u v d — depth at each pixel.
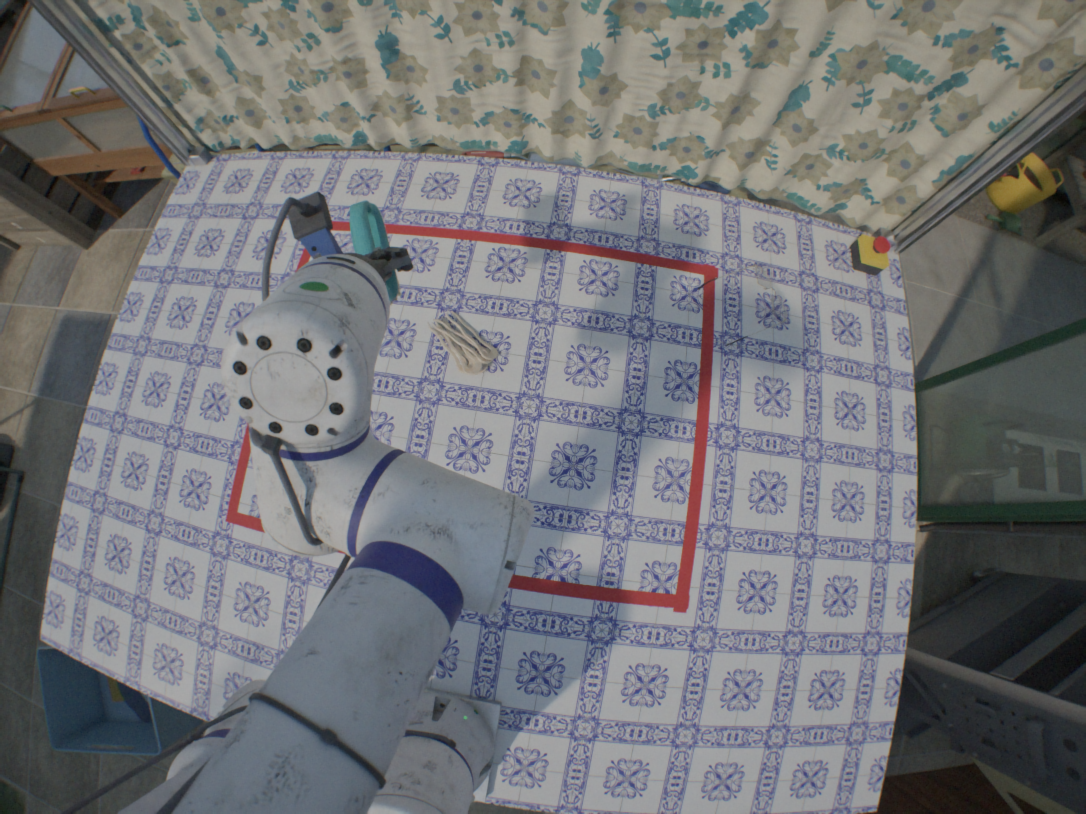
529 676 0.693
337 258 0.349
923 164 0.679
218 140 0.921
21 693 1.221
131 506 0.743
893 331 0.846
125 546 0.724
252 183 0.922
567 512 0.759
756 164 0.844
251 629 0.698
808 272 0.873
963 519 1.205
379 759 0.187
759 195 0.909
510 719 0.675
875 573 0.730
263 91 0.762
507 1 0.569
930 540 1.435
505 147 0.916
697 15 0.544
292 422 0.271
